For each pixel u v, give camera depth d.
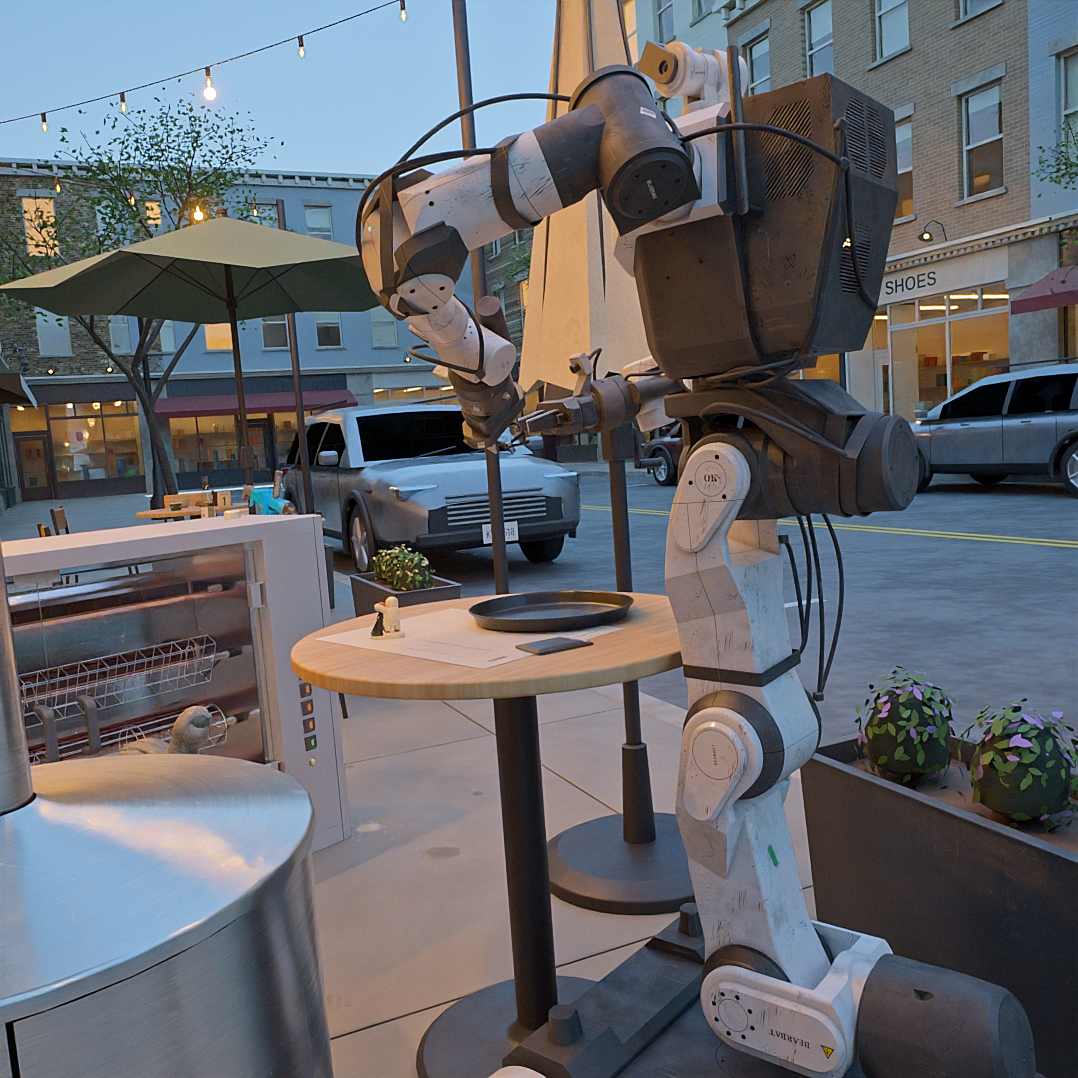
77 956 0.558
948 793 1.735
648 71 1.243
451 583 4.426
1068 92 16.857
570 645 1.422
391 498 7.828
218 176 12.523
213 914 0.606
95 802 0.747
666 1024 1.454
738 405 1.162
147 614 2.600
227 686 2.640
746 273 1.148
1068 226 16.759
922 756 1.726
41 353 33.370
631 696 2.328
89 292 5.393
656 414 1.734
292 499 11.020
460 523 7.898
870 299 1.209
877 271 1.226
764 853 1.313
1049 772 1.524
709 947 1.361
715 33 24.897
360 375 37.869
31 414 36.091
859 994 1.239
